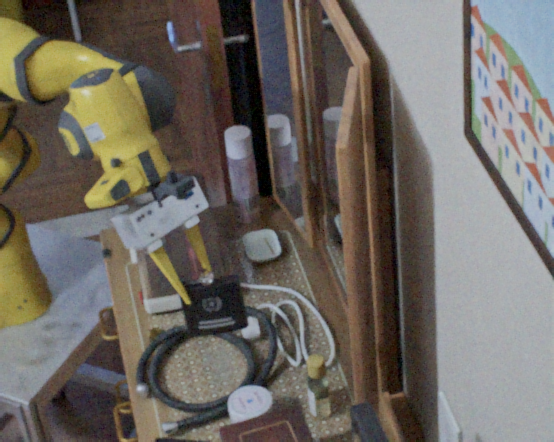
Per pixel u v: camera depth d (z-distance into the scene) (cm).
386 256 200.3
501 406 157.4
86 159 199.7
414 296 192.9
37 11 503.1
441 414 186.8
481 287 155.4
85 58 211.6
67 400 333.5
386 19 175.1
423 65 161.0
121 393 317.6
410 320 199.2
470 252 157.1
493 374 158.0
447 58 149.8
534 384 142.1
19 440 323.7
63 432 324.6
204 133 308.6
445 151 159.0
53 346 267.6
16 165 257.2
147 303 240.7
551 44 110.8
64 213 397.5
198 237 200.0
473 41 132.6
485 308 155.5
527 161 123.5
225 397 222.2
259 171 353.2
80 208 398.8
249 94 340.4
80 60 211.9
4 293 269.8
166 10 495.0
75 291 281.0
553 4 108.5
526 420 148.0
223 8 354.3
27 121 440.8
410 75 168.4
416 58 163.6
